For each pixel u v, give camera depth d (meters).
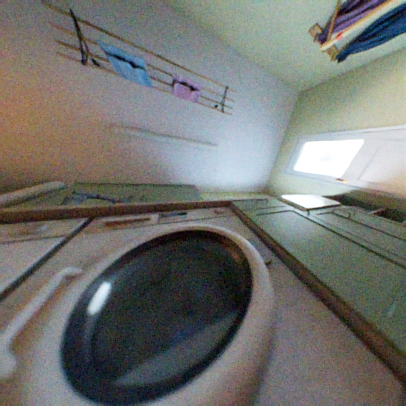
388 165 1.347
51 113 1.192
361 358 0.211
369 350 0.223
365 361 0.208
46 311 0.188
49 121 1.208
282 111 2.304
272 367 0.188
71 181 1.477
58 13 0.988
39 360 0.147
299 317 0.257
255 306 0.235
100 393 0.139
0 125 1.103
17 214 0.398
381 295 0.299
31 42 0.994
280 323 0.242
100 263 0.272
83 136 1.352
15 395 0.126
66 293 0.212
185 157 1.922
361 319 0.244
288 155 2.487
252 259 0.347
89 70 1.174
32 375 0.137
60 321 0.182
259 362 0.173
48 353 0.154
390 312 0.259
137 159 1.663
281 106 2.246
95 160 1.484
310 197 1.119
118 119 1.410
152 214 0.568
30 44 0.996
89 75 1.187
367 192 1.476
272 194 2.869
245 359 0.170
